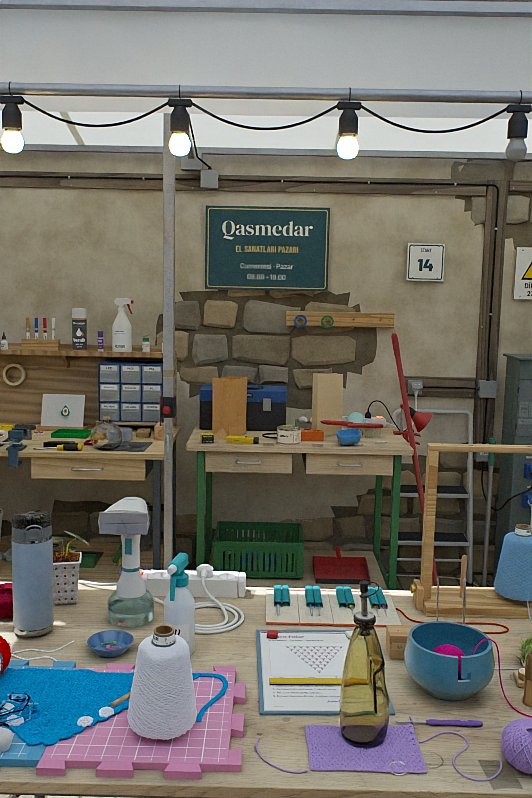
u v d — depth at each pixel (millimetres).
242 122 3406
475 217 3756
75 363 3717
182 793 1124
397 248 3789
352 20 1738
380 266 3802
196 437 3401
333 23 1740
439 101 1600
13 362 3719
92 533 4018
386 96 1593
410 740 1239
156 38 1745
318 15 1738
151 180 3734
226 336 3867
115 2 1705
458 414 3897
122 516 1553
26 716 1262
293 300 3839
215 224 3751
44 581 1564
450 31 1738
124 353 3581
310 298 3837
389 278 3809
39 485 3970
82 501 3974
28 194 3758
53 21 1746
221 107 1771
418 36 1741
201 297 3832
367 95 1593
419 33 1740
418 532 3889
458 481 3950
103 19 1742
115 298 3832
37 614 1563
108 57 1751
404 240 3783
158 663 1178
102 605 1741
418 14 1721
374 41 1743
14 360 3718
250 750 1211
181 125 1598
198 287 3818
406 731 1260
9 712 1238
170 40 1746
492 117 1605
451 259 3788
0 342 3712
